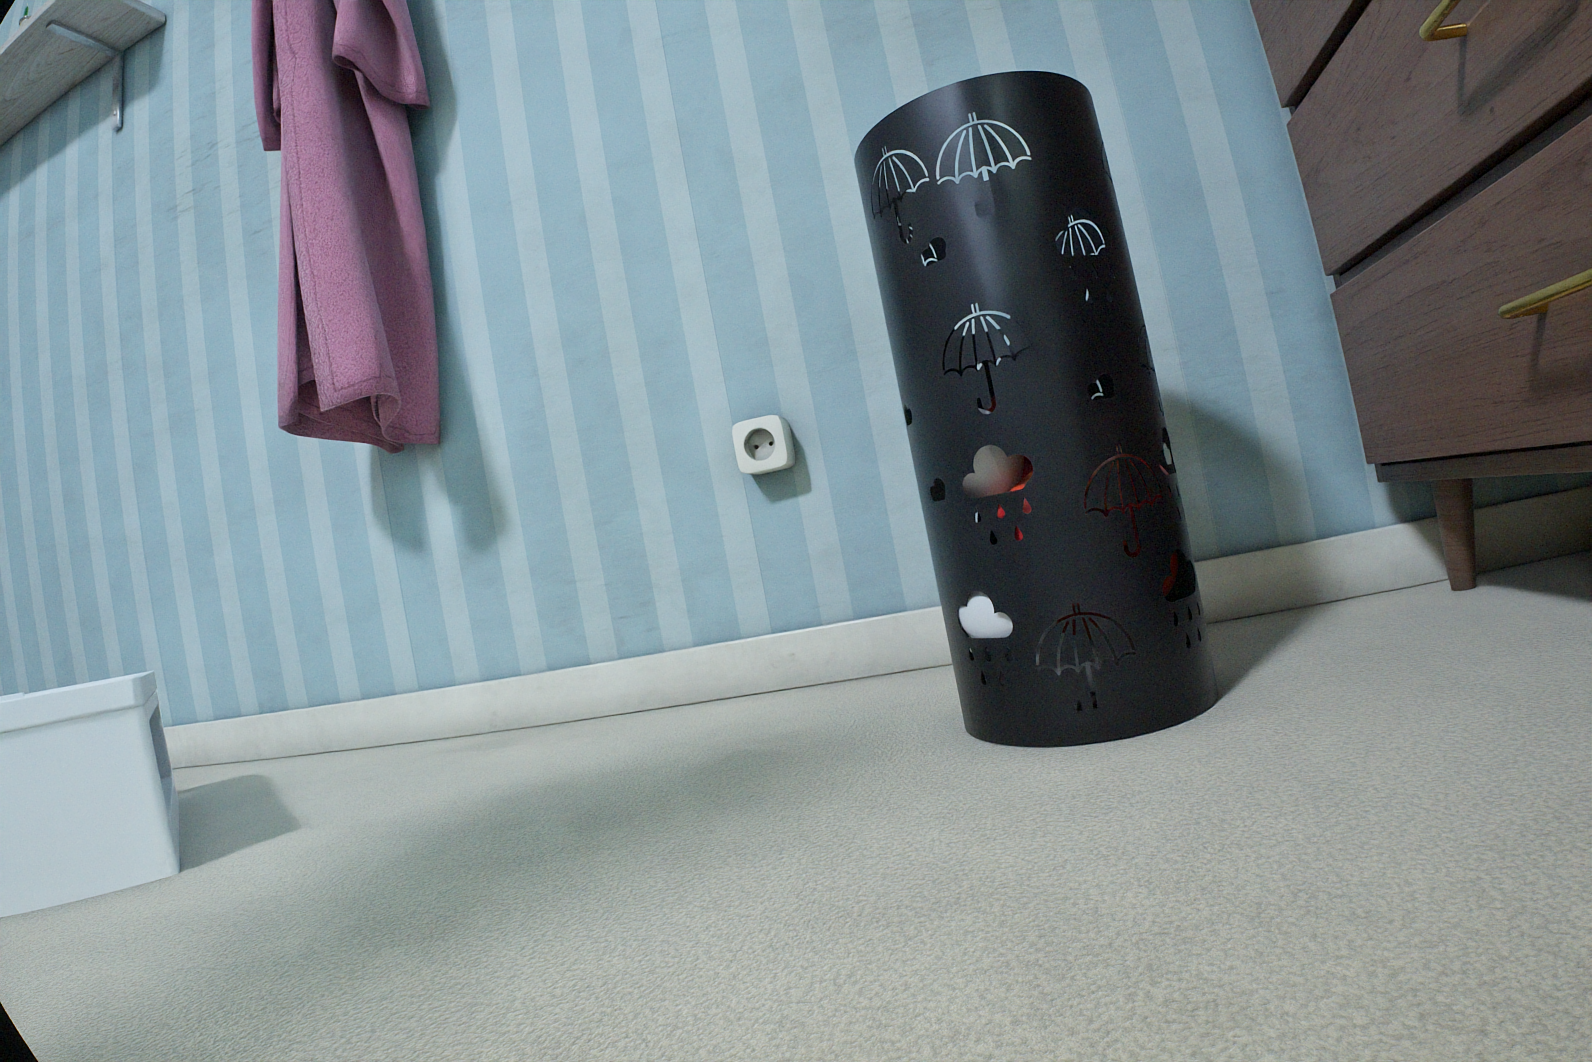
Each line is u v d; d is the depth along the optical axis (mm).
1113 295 580
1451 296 594
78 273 1294
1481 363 572
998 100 569
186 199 1229
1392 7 567
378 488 1142
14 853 533
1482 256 540
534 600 1088
